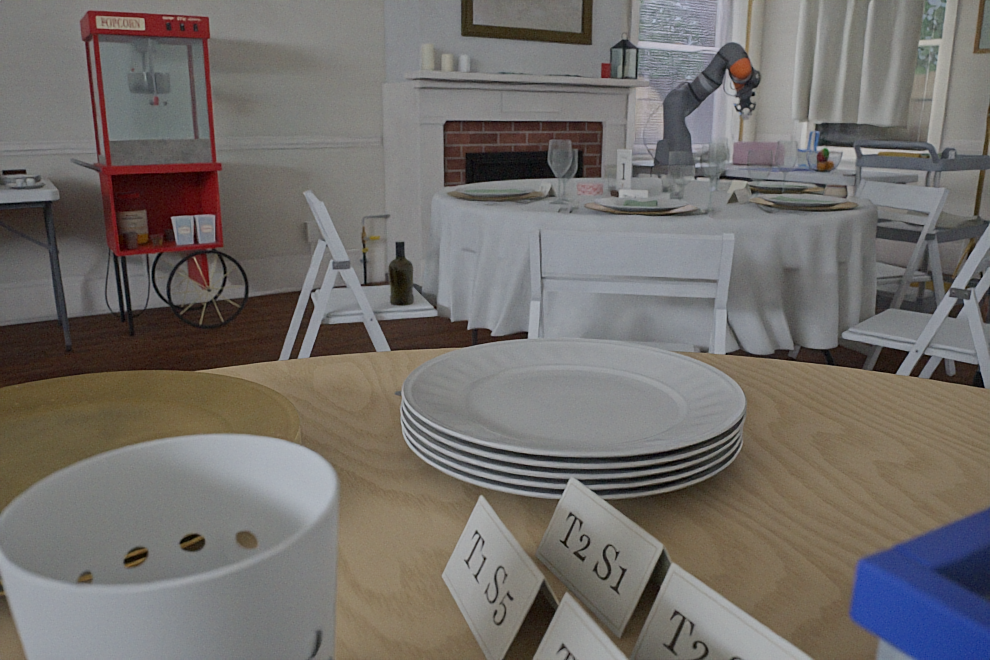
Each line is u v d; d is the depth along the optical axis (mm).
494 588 401
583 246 1710
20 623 227
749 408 723
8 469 531
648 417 599
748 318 2108
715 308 1741
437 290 2706
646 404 627
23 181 3293
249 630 229
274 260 4640
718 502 543
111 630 212
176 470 310
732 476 583
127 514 301
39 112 3823
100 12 3346
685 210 2225
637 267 1718
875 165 3736
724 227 2061
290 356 3440
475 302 2363
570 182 3350
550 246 1724
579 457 535
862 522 515
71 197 3986
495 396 644
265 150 4476
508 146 4824
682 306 2119
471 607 413
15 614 229
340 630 404
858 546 485
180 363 3331
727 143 6500
